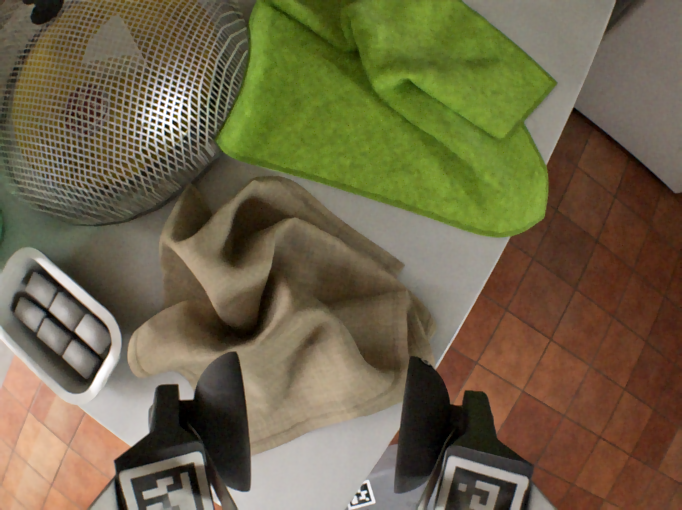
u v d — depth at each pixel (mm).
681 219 1149
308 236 297
